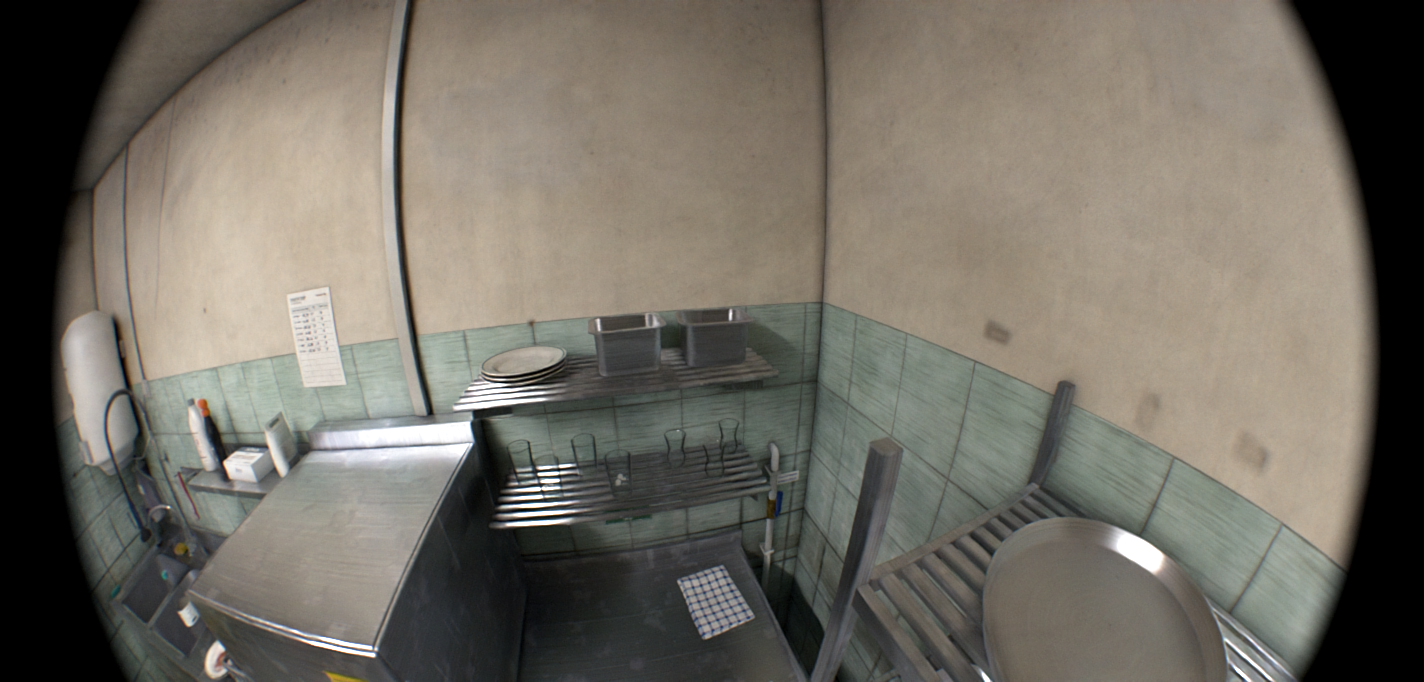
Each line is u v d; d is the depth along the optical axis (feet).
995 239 1.750
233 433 2.078
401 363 2.735
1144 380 0.962
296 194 1.954
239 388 2.049
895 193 2.522
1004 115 1.495
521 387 2.488
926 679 0.753
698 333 2.744
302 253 2.128
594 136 2.751
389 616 1.200
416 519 1.894
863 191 2.888
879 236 2.780
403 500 2.036
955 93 1.780
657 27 2.596
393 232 2.369
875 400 3.024
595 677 2.692
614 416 3.465
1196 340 0.699
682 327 2.910
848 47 2.660
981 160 1.732
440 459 2.574
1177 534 0.706
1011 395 1.736
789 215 3.403
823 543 4.000
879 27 2.237
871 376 3.060
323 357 2.430
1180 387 0.780
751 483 3.125
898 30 2.065
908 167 2.339
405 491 2.129
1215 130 0.422
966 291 2.017
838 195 3.248
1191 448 0.707
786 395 3.927
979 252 1.879
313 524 1.557
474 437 2.888
